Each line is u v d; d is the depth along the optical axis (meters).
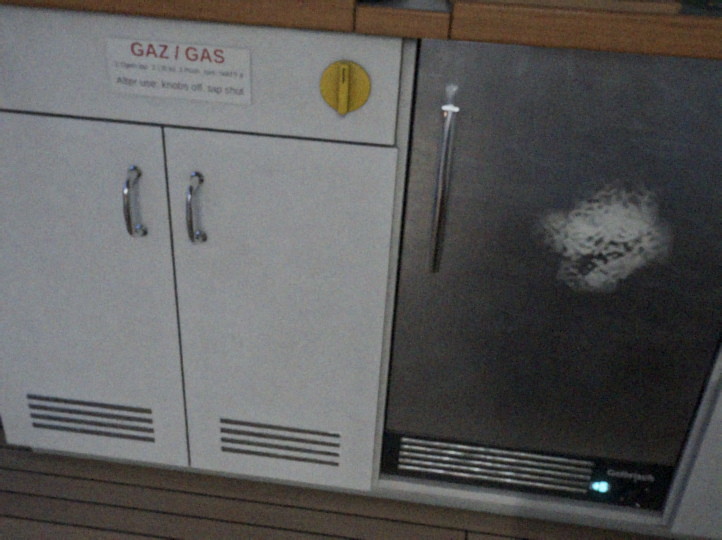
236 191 1.059
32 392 1.298
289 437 1.268
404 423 1.256
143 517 1.335
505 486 1.301
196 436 1.298
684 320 1.093
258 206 1.066
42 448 1.458
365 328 1.143
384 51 0.937
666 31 0.869
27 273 1.176
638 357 1.133
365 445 1.257
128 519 1.330
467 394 1.209
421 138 1.012
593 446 1.226
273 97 0.985
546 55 0.939
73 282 1.173
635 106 0.955
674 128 0.962
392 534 1.329
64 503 1.356
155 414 1.285
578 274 1.080
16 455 1.458
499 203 1.043
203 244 1.108
